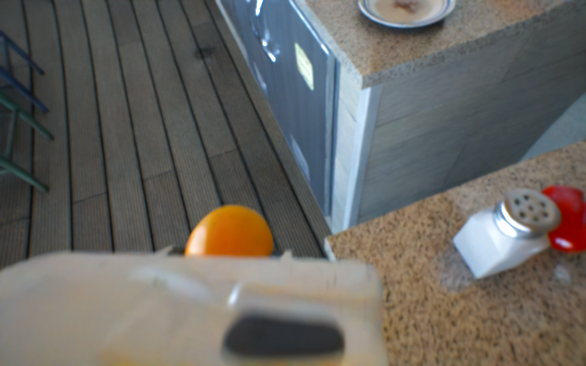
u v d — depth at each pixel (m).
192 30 2.230
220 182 1.566
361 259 0.365
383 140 0.777
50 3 2.450
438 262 0.358
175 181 1.588
